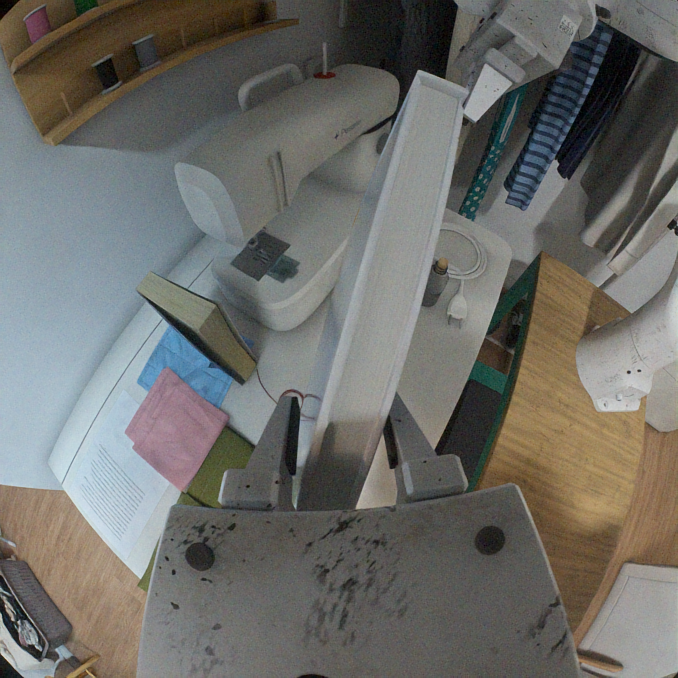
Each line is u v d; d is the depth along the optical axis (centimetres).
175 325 33.6
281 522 5.2
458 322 48.5
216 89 34.6
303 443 12.5
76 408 38.9
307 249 42.3
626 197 39.8
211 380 42.8
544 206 95.4
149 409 40.1
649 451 106.8
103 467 35.6
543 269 55.5
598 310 52.4
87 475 34.5
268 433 9.0
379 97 33.4
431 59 41.6
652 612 38.8
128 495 34.4
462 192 114.1
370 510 5.5
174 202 42.6
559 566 32.1
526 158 47.8
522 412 43.3
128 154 29.3
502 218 112.8
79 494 32.8
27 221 19.8
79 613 59.9
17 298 22.4
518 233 113.7
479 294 51.0
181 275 50.3
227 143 24.1
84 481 34.0
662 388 89.5
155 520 33.5
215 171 22.6
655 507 92.0
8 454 24.3
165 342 44.9
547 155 44.1
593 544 33.0
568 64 9.5
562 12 6.4
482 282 52.1
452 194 117.9
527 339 48.6
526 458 40.3
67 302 31.4
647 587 53.9
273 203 30.3
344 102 29.3
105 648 53.4
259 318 43.8
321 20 38.7
